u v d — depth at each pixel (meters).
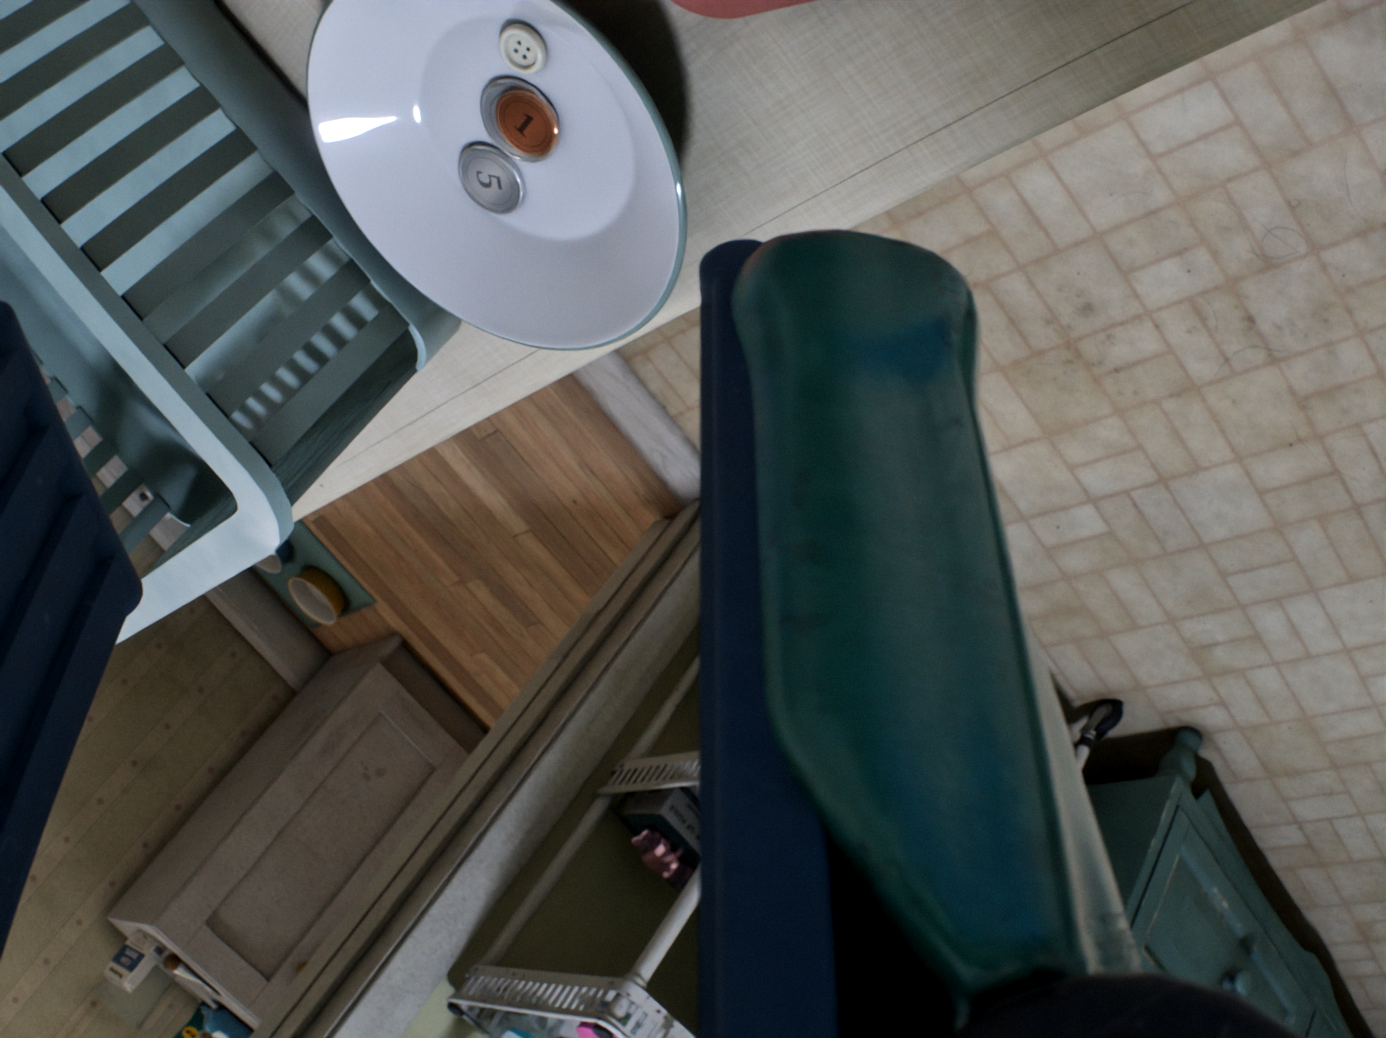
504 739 1.714
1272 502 1.441
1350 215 1.172
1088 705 1.822
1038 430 1.553
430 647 2.694
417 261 0.379
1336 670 1.545
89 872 2.517
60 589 0.076
